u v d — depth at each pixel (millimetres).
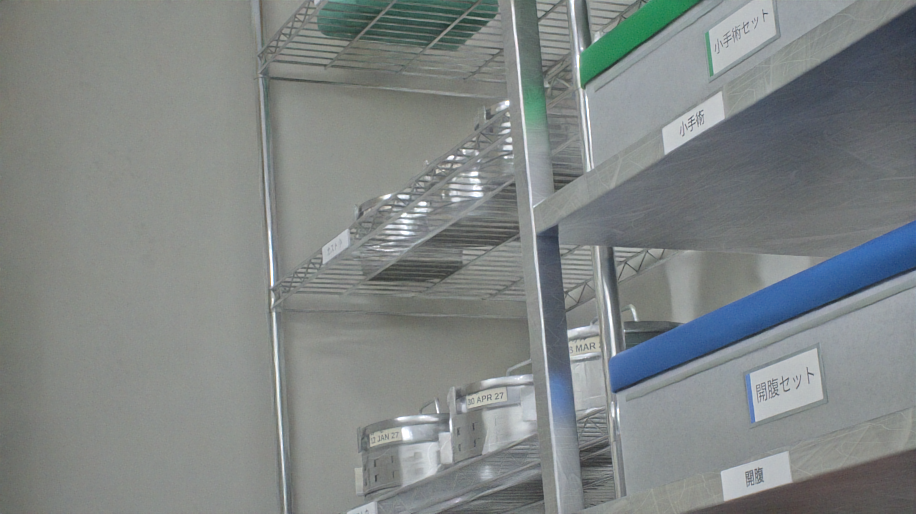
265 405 2790
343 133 2968
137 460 2683
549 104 2011
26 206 2710
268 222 2820
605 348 1880
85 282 2719
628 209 1748
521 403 2210
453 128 3059
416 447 2590
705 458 1594
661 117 1679
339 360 2862
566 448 1763
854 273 1412
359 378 2869
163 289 2768
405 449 2594
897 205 1812
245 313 2815
